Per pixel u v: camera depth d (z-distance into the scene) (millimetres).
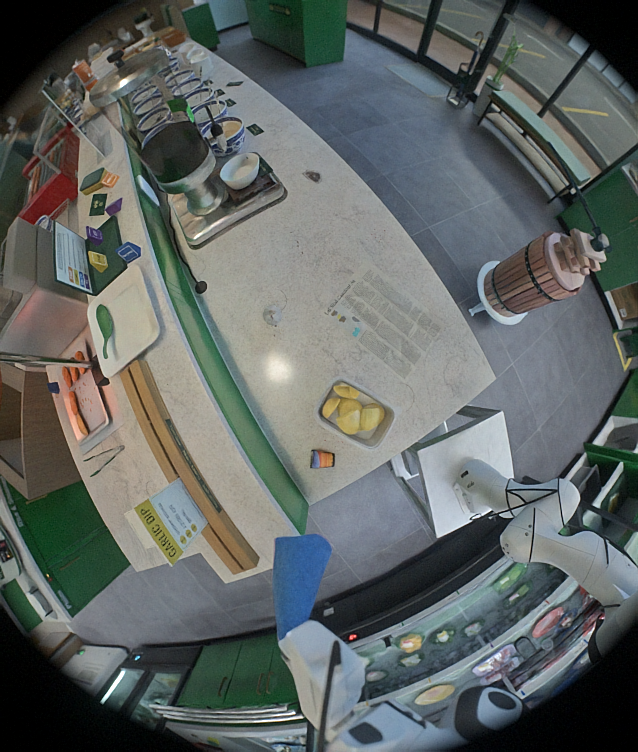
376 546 1309
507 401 1400
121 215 435
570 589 536
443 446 726
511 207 1555
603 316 1471
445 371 600
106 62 597
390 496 1345
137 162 574
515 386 1410
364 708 478
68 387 561
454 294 1468
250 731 381
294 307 615
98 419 566
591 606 482
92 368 518
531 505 403
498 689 79
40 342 474
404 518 1329
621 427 1181
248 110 701
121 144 467
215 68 759
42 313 415
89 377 578
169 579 1255
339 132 1612
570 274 751
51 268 411
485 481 595
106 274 415
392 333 607
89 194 447
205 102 597
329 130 1614
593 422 1376
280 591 268
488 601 830
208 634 1196
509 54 905
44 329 457
